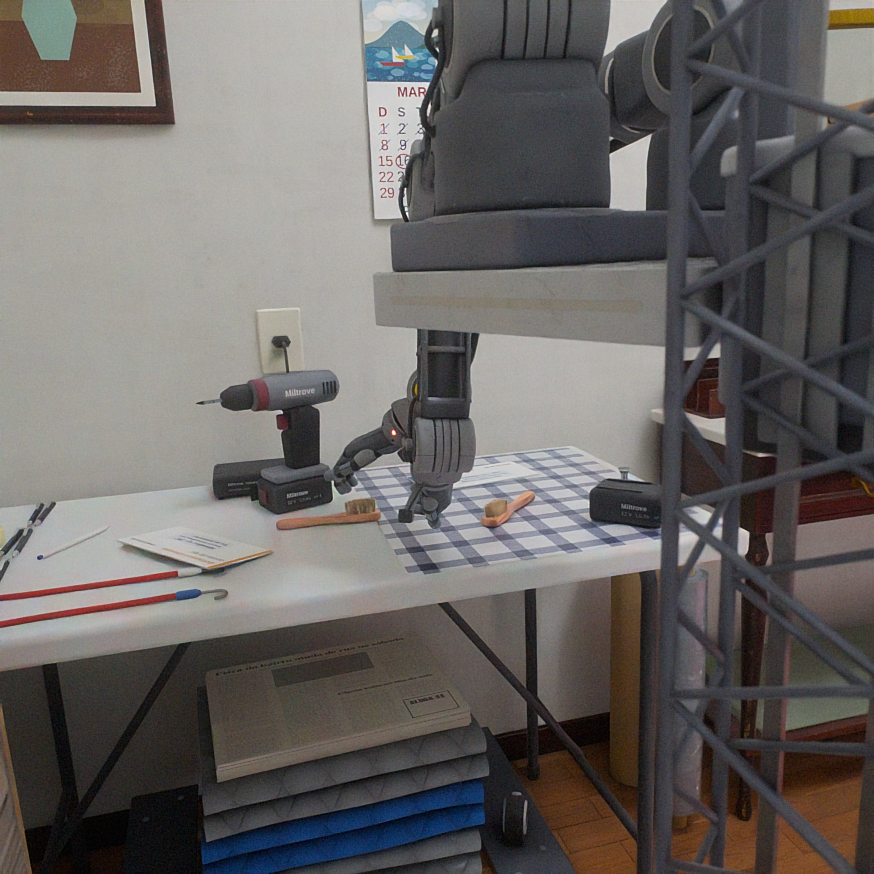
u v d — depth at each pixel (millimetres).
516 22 573
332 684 1370
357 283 1547
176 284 1460
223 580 1053
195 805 1504
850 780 1735
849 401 316
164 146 1409
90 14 1329
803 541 1963
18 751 1556
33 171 1363
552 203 589
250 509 1356
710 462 412
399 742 1246
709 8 720
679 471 390
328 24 1439
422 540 1167
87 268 1415
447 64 619
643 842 1284
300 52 1436
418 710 1280
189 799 1522
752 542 1496
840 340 376
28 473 1458
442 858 1290
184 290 1466
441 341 988
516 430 1699
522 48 585
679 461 389
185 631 961
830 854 358
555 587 1802
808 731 1633
